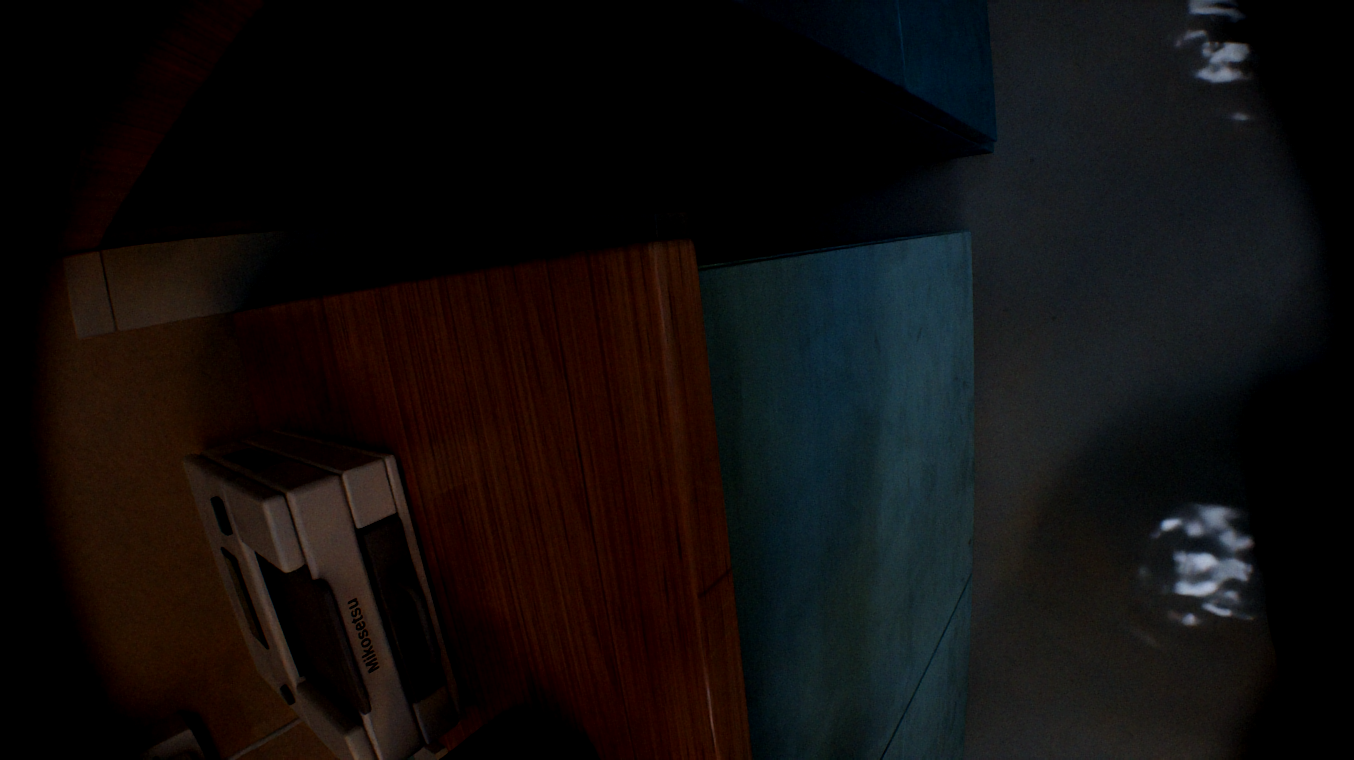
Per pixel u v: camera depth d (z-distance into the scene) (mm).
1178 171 659
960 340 723
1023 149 759
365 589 359
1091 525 826
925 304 591
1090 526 827
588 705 324
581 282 241
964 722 929
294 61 209
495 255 777
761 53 288
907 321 546
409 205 647
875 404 486
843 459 437
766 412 341
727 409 308
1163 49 630
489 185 594
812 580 403
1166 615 787
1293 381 634
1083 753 906
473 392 309
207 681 522
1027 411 844
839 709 460
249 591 399
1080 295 765
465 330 299
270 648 411
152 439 487
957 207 830
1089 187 725
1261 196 610
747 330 320
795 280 362
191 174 335
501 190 640
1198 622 762
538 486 296
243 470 378
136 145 221
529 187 647
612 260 228
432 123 335
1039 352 814
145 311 475
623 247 225
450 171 490
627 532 265
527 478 300
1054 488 846
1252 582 708
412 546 385
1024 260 796
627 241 977
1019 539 895
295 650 402
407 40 212
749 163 672
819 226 959
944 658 756
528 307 265
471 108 318
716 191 937
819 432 401
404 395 355
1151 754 837
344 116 290
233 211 486
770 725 365
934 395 634
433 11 192
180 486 507
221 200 430
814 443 395
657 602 265
